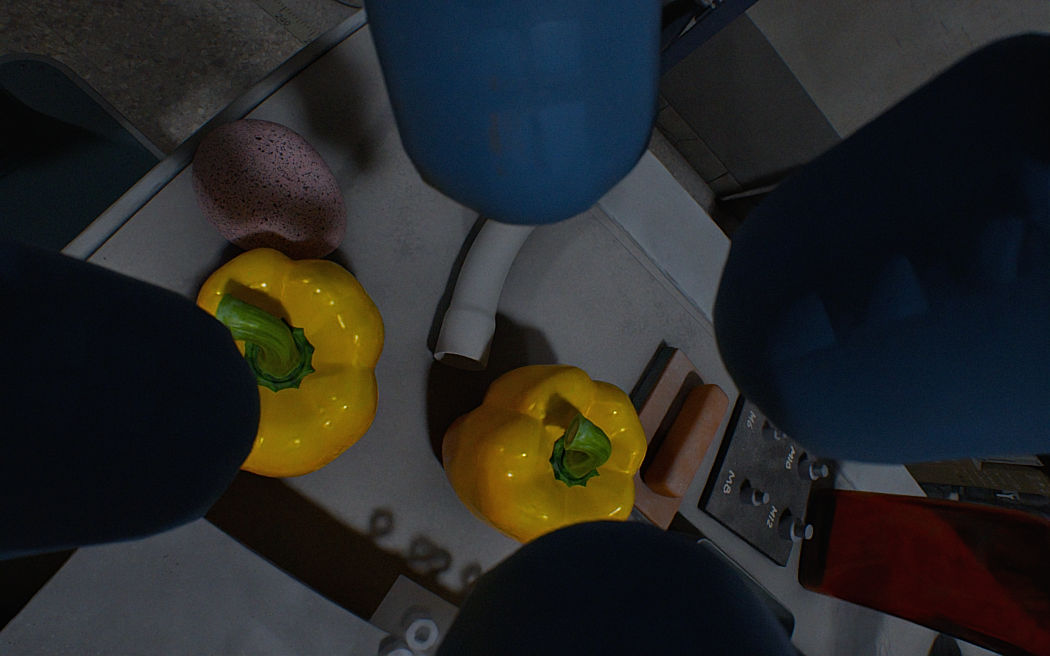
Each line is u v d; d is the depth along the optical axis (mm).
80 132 644
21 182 600
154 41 934
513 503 186
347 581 228
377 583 234
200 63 973
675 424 305
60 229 614
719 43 1227
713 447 350
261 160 190
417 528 248
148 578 145
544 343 302
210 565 154
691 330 359
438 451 261
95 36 882
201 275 224
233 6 1025
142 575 144
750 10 1110
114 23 902
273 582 162
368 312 175
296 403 161
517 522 187
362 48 283
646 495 295
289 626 161
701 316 364
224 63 997
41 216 605
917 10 907
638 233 344
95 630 135
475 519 263
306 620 164
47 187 614
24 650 127
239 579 157
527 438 192
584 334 316
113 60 891
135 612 141
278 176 193
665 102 1469
